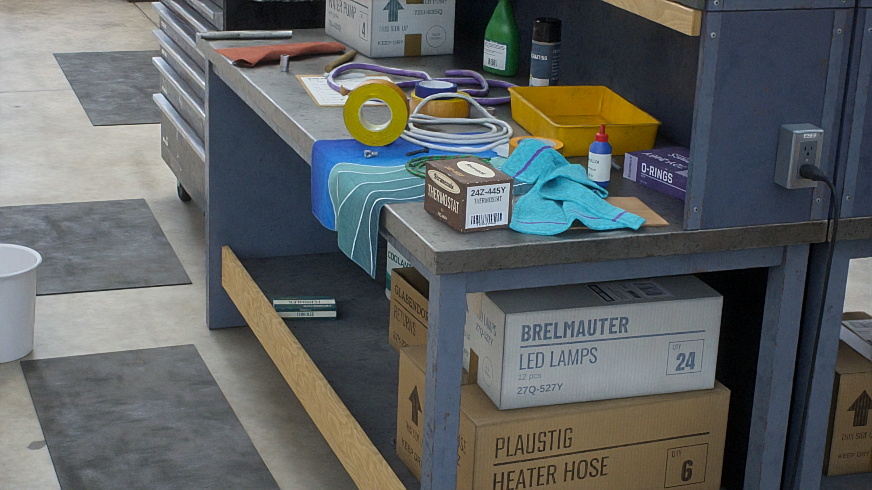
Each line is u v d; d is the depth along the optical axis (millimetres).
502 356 2984
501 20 3951
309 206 4566
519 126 3497
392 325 3939
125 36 8555
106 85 7422
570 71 3888
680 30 2751
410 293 3806
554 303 3017
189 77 5181
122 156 6294
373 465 3269
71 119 6815
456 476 2841
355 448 3383
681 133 3388
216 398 4119
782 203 2878
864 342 3465
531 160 3095
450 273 2685
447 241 2710
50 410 4007
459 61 4130
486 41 3996
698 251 2847
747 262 2929
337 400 3525
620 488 3130
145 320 4633
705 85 2741
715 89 2753
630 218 2826
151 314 4680
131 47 8289
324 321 4100
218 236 4497
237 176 4461
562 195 2902
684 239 2828
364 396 3661
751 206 2856
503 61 3964
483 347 3081
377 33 4104
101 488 3621
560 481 3068
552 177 2937
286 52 4036
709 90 2747
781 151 2822
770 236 2891
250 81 3811
